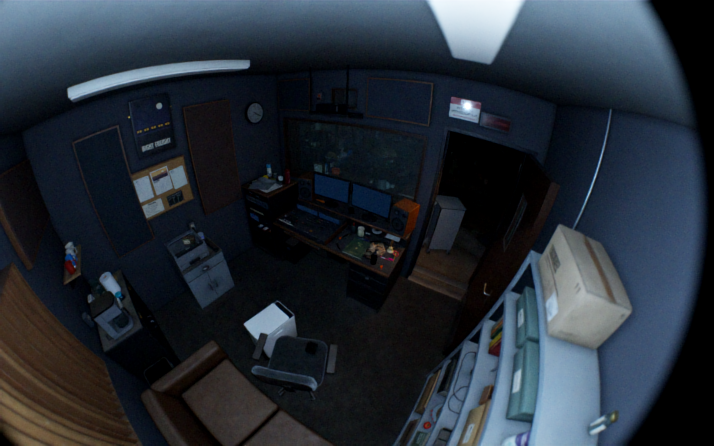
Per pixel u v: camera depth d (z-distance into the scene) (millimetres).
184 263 2038
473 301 1758
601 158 474
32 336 228
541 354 358
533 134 1300
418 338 2058
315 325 2297
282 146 3307
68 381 305
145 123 1639
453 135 7688
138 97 1482
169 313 2236
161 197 2020
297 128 3342
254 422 1067
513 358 573
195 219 2494
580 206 676
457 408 791
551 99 945
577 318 304
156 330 1664
